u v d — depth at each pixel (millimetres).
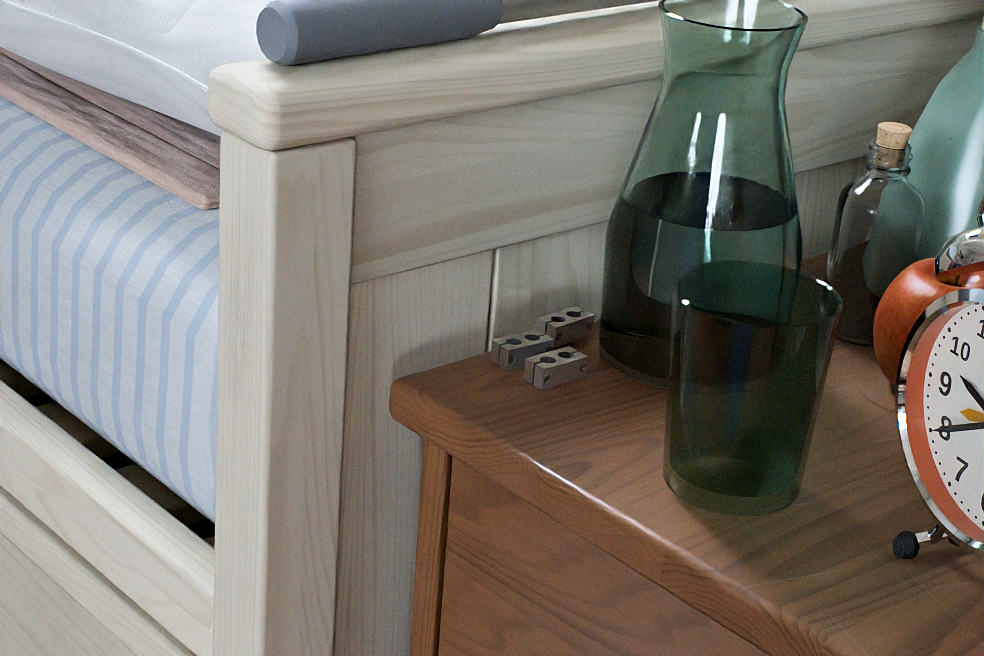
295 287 783
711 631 696
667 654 718
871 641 639
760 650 678
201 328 897
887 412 805
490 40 826
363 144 788
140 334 938
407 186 813
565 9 852
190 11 932
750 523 708
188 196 955
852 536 704
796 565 682
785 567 680
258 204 765
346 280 800
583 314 852
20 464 1005
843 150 1012
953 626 651
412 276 843
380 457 871
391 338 849
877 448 773
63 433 1004
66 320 995
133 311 939
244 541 833
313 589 854
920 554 695
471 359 824
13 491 1020
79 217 986
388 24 780
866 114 1014
